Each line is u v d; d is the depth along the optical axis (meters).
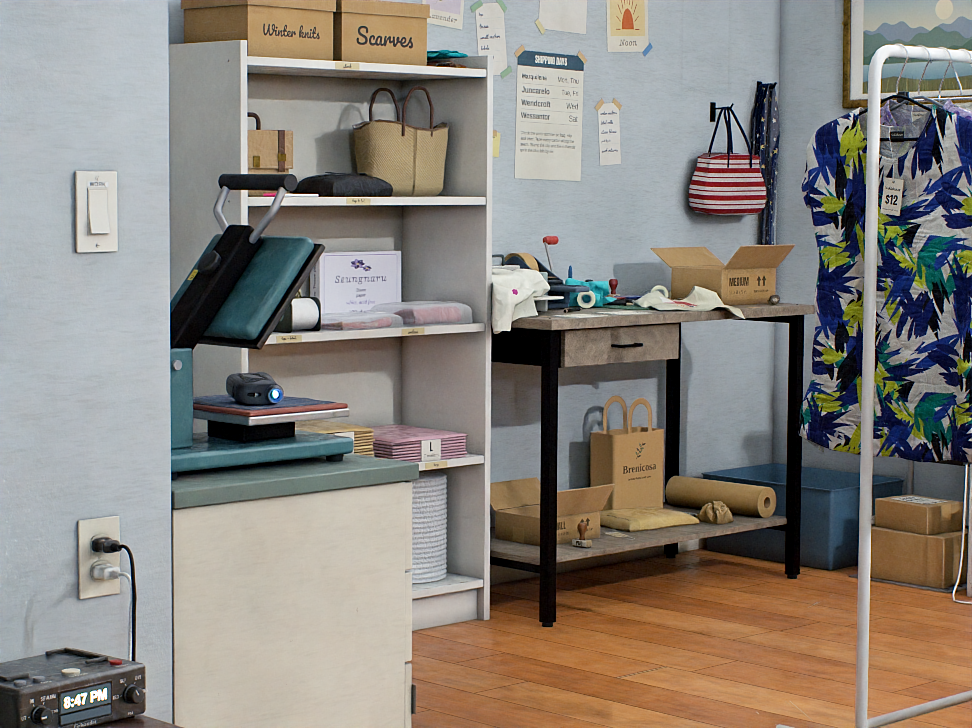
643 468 7.067
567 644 6.009
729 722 5.155
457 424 6.362
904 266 4.488
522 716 5.200
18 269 3.056
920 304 4.458
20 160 3.047
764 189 7.524
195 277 3.572
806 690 5.484
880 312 4.537
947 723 5.160
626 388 7.287
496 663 5.767
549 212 6.978
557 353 6.186
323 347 6.307
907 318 4.489
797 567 7.025
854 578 7.037
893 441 4.543
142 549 3.234
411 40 6.048
